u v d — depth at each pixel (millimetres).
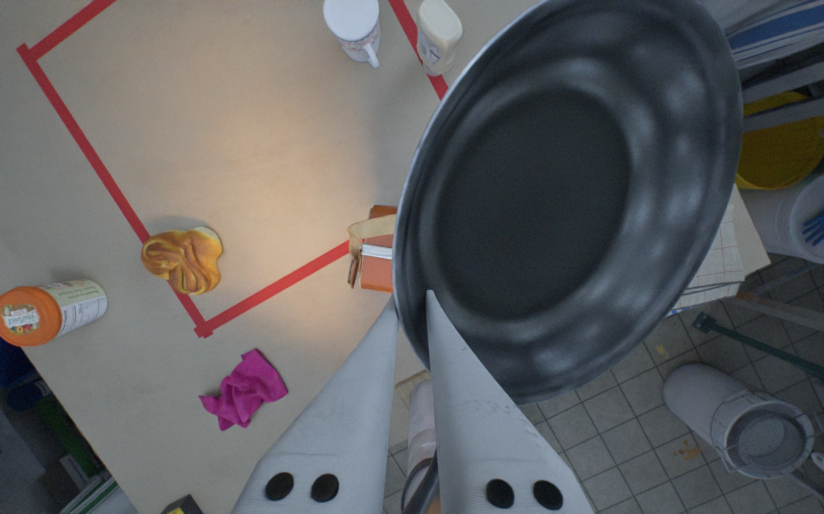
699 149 171
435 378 88
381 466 63
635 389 1521
